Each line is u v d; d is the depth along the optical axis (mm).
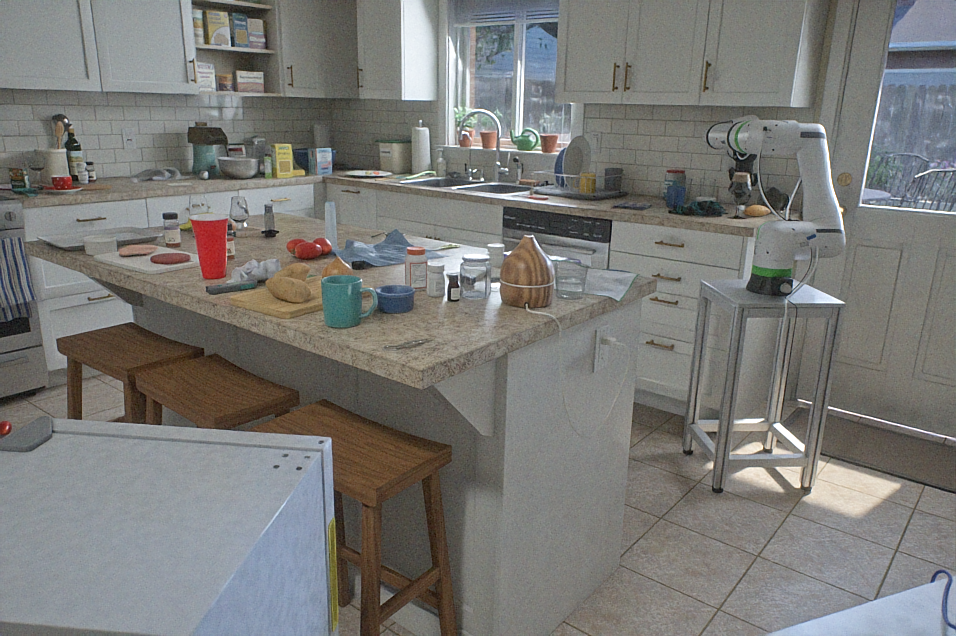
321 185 4431
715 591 2143
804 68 3012
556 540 1877
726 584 2176
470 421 1530
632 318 1976
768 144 2661
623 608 2061
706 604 2089
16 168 3401
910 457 2979
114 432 1152
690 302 3098
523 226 3555
